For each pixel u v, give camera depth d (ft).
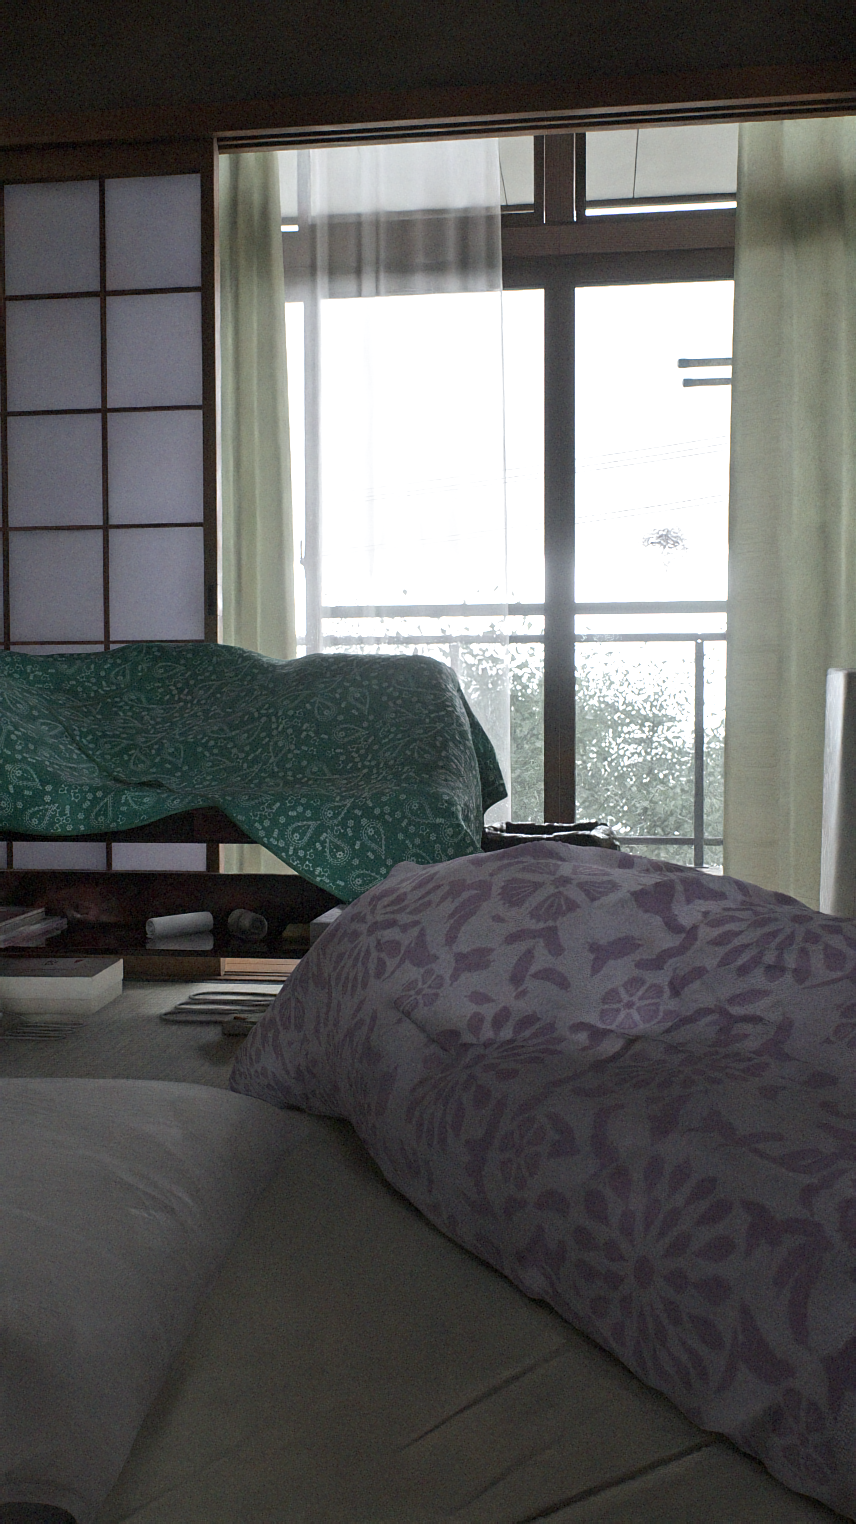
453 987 3.561
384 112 8.484
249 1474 2.550
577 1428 2.705
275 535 11.152
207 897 8.468
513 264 11.567
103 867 9.065
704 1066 3.027
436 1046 3.521
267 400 11.168
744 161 10.675
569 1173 2.848
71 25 8.788
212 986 8.611
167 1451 2.627
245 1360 3.001
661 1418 2.746
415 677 7.500
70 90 8.803
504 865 3.740
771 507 10.472
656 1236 2.607
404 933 3.747
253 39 8.630
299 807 6.785
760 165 10.561
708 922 3.398
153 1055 6.834
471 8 8.439
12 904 8.643
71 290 8.965
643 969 3.397
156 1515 2.418
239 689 7.841
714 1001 3.298
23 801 6.875
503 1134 3.072
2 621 9.105
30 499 9.050
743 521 10.656
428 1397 2.834
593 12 8.340
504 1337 3.109
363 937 3.916
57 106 8.818
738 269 10.644
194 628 8.927
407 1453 2.616
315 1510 2.433
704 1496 2.472
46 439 9.022
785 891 10.780
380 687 7.487
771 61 8.208
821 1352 2.225
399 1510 2.426
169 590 8.942
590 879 3.600
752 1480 2.521
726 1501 2.453
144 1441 2.665
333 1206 3.949
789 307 10.623
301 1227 3.785
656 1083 2.966
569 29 8.363
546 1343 3.078
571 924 3.455
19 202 8.994
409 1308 3.265
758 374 10.565
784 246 10.413
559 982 3.439
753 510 10.601
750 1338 2.352
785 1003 3.230
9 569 9.086
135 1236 2.977
